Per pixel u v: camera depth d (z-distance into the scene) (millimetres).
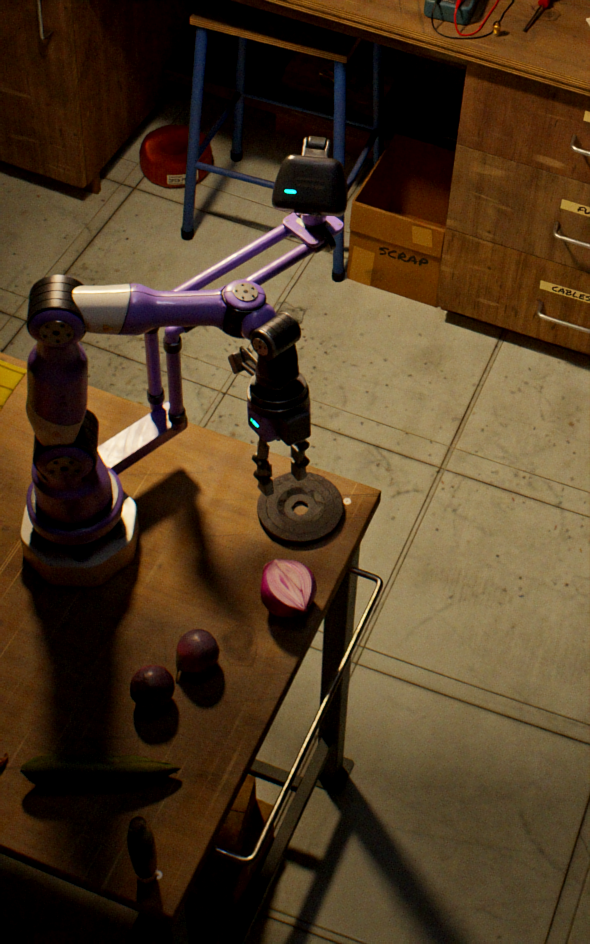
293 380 1552
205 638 1636
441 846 2334
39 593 1697
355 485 1905
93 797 1510
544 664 2643
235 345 3141
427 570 2768
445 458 2991
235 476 1884
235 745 1588
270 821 1568
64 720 1574
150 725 1589
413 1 2815
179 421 1805
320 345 3181
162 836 1489
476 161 2944
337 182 1698
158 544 1782
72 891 2169
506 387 3171
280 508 1847
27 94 3215
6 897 2142
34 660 1626
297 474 1640
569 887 2309
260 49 3909
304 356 3149
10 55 3155
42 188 3426
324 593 1767
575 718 2563
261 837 1551
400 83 3839
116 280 3233
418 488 2919
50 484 1628
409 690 2557
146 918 1504
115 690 1615
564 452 3052
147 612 1703
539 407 3140
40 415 1553
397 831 2343
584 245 2939
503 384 3176
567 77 2704
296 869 2262
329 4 2764
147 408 1948
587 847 2370
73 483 1628
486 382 3173
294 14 2869
